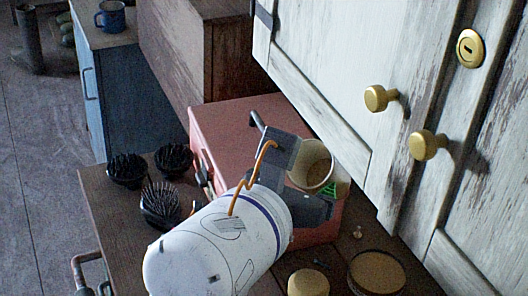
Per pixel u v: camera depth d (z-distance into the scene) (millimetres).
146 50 1813
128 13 2034
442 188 598
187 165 1245
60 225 2340
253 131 1202
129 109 2077
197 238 578
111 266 1093
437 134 577
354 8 689
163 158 1236
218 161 1125
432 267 643
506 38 485
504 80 499
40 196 2458
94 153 2556
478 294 580
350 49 716
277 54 898
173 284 587
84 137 2770
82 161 2640
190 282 575
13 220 2346
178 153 1264
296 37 843
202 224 603
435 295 1079
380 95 615
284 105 1277
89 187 1251
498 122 516
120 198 1230
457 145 563
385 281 1066
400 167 643
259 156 652
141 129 2151
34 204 2420
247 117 1237
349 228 1199
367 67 690
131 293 1049
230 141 1173
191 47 1359
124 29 1938
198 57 1325
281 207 689
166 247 577
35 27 2996
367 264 1094
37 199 2443
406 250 1160
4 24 3563
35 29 3002
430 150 558
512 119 500
